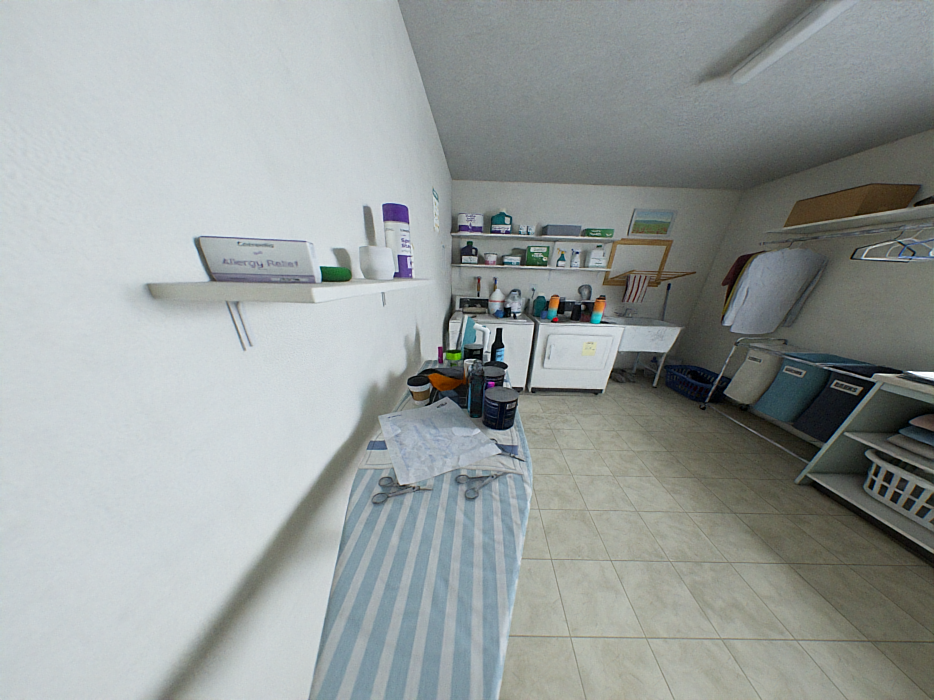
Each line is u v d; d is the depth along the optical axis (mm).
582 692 685
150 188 237
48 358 186
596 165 1950
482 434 636
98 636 218
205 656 310
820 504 1297
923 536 1048
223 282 281
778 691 697
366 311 704
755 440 1811
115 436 222
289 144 401
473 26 890
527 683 697
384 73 742
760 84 1108
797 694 693
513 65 1049
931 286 1357
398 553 362
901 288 1453
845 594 921
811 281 1795
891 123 1344
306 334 463
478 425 676
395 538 382
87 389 205
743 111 1286
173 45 249
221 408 314
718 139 1544
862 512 1226
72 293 195
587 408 2184
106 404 216
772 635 808
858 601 902
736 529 1152
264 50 348
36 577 185
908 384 1047
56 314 188
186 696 291
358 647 270
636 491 1342
